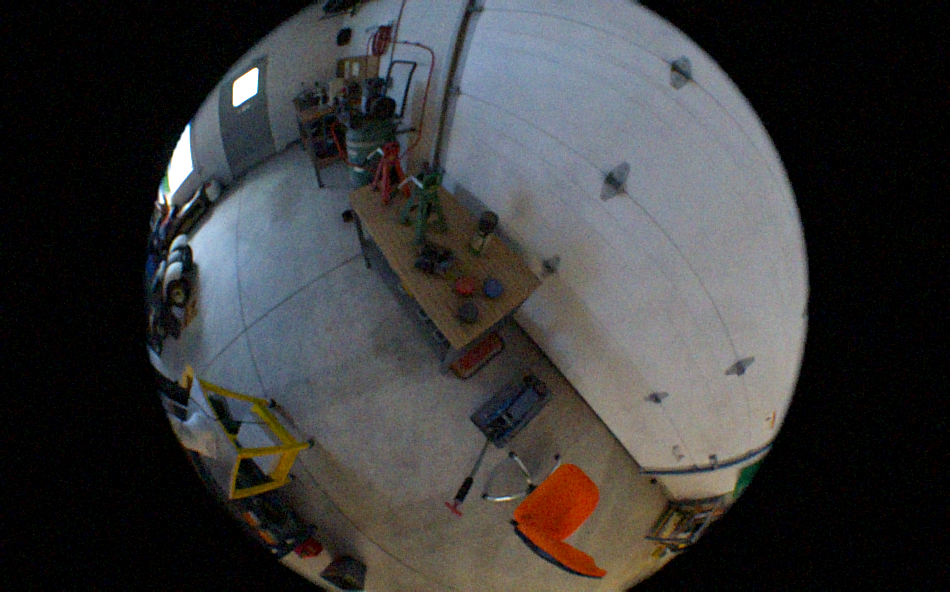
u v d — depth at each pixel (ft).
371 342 4.287
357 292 4.716
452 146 3.640
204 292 3.241
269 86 3.288
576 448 3.977
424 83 3.248
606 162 1.958
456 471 3.408
